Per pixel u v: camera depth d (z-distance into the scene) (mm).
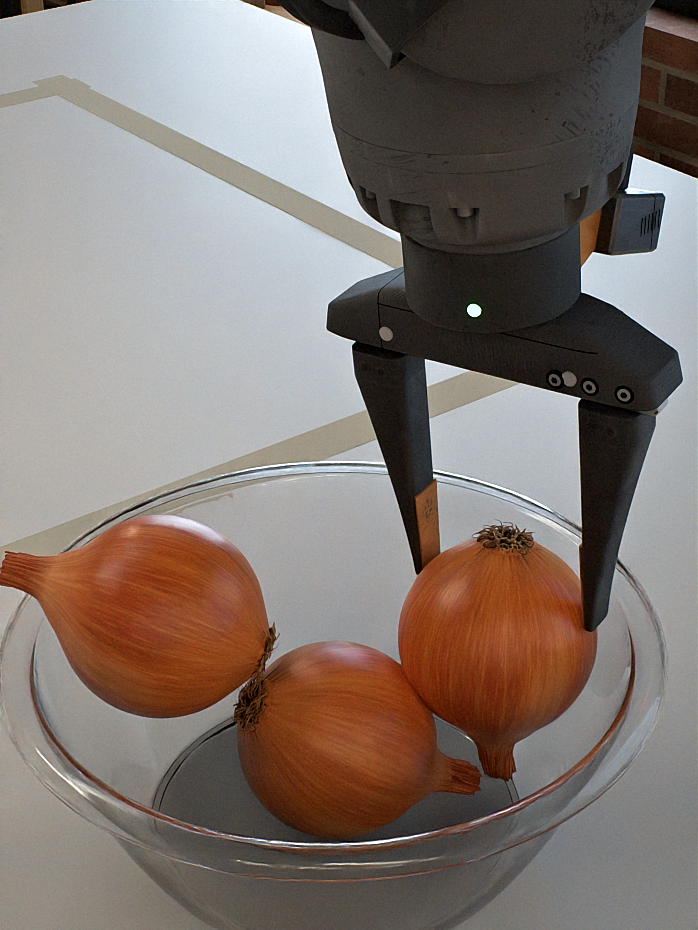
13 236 1239
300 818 668
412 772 668
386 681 670
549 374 594
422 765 673
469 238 553
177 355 1075
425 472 680
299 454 968
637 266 1181
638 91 555
